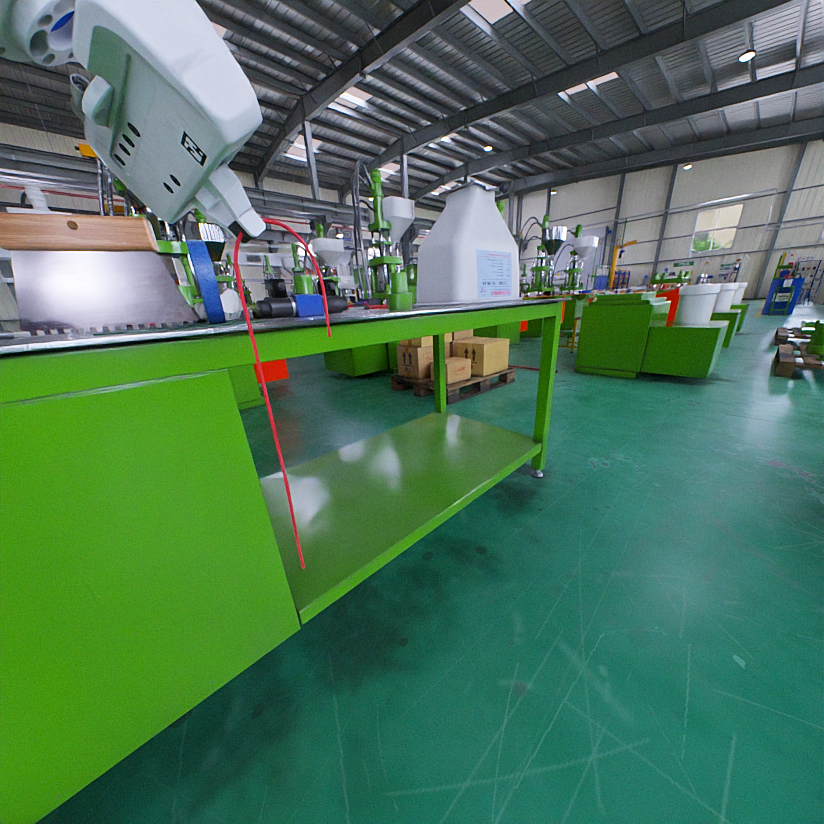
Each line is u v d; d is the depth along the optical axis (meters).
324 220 13.063
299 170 16.907
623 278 18.716
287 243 18.409
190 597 0.528
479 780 0.573
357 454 1.413
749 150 14.597
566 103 11.887
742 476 1.429
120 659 0.479
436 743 0.624
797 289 7.805
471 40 9.082
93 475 0.409
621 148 15.947
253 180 16.576
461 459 1.318
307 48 9.557
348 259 16.387
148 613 0.490
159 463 0.455
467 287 1.058
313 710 0.686
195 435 0.478
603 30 8.609
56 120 11.729
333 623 0.871
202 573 0.532
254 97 0.192
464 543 1.129
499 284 1.176
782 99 11.700
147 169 0.252
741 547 1.046
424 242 1.121
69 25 0.204
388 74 10.724
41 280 0.423
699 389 2.653
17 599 0.388
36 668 0.415
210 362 0.469
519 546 1.102
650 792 0.549
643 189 17.782
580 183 19.849
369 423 2.311
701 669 0.720
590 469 1.553
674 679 0.705
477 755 0.605
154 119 0.203
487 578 0.984
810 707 0.646
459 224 1.033
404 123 13.802
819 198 13.713
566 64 9.699
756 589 0.900
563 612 0.866
